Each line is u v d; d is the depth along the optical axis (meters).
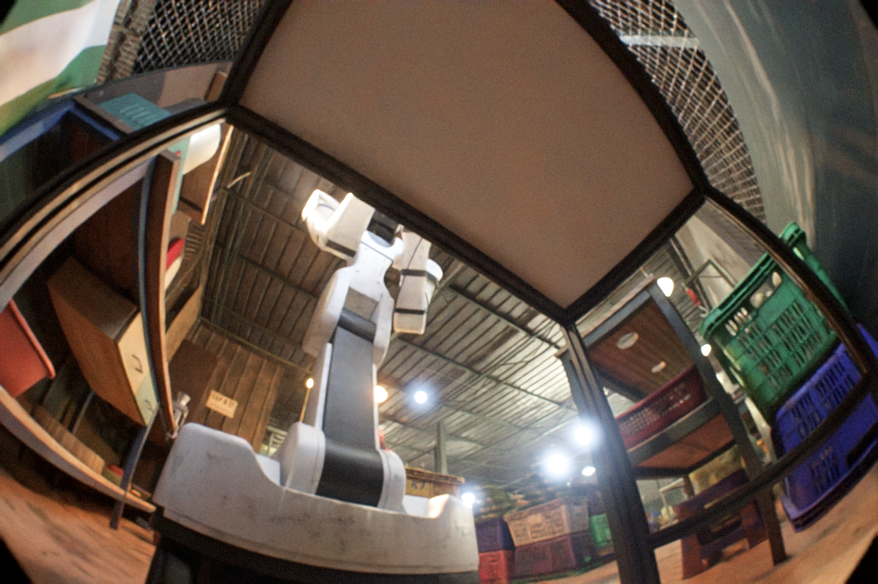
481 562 2.184
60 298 0.446
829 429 0.141
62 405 0.589
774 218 0.643
